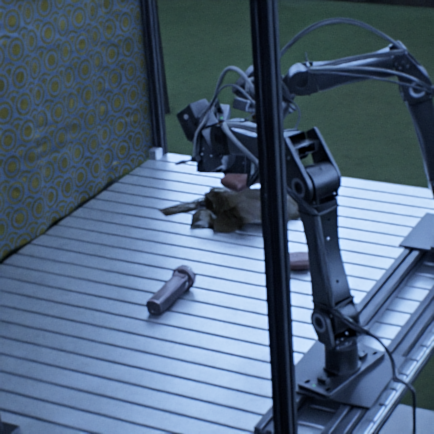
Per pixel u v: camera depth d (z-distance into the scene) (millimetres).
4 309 2845
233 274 2928
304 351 2594
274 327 1928
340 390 2364
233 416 2395
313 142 2314
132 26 3446
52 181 3231
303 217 2329
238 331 2687
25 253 3103
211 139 2498
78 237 3167
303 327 2684
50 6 3109
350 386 2378
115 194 3400
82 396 2494
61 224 3246
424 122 2800
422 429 3483
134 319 2777
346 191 3318
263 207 1847
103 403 2466
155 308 2766
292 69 2784
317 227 2296
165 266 2989
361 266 2923
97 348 2660
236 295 2842
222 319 2739
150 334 2700
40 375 2576
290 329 1937
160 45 7547
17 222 3121
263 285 2871
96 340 2693
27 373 2587
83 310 2817
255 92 1776
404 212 3176
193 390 2487
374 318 2670
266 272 1891
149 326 2731
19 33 3007
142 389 2503
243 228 3152
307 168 2291
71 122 3271
